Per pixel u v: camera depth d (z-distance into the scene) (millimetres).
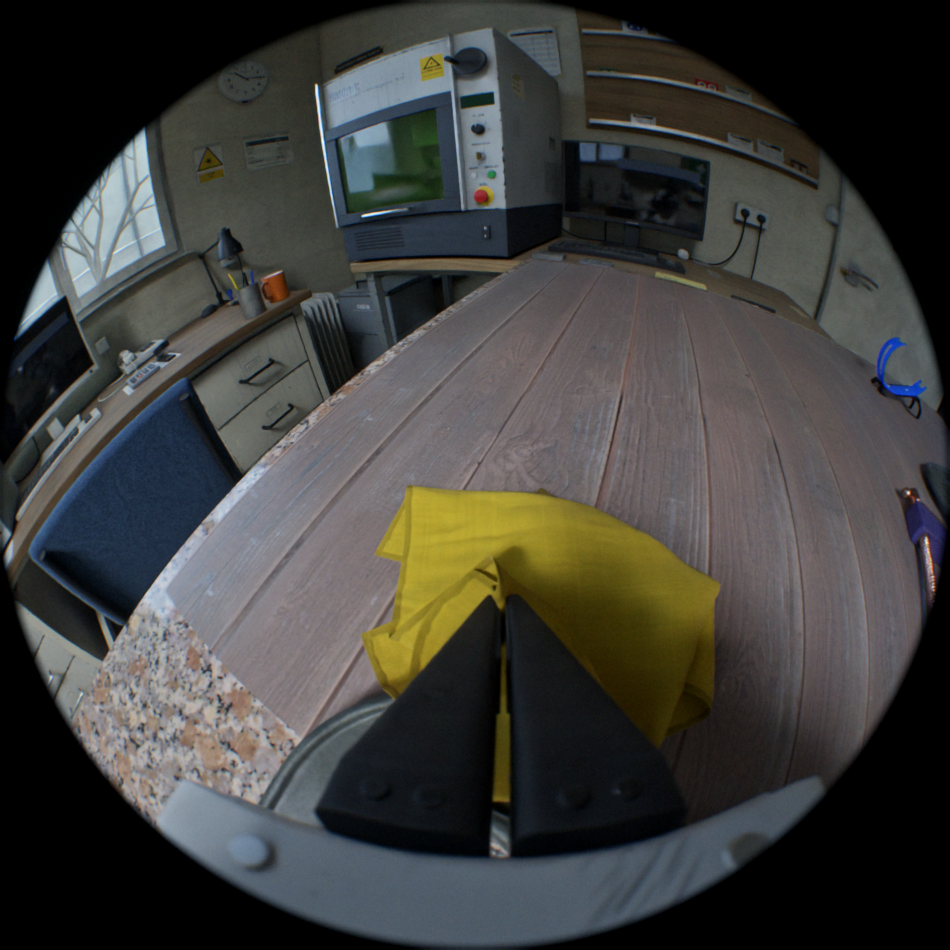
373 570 193
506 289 542
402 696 62
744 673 126
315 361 1136
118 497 341
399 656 156
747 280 888
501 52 383
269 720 130
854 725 71
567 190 960
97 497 302
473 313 462
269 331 911
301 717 132
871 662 92
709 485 218
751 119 461
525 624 96
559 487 228
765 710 107
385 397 320
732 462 232
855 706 79
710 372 331
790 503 197
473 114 534
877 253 425
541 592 163
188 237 888
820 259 704
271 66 592
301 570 194
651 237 1093
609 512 211
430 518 204
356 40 655
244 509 232
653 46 401
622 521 205
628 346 373
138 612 166
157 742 102
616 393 303
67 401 635
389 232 881
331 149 688
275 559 200
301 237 1432
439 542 195
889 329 562
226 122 673
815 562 159
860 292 595
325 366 1631
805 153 415
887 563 134
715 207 855
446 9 472
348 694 142
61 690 364
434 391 320
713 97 479
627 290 543
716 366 341
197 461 485
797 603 143
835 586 141
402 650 158
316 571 194
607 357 353
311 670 150
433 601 154
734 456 236
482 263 872
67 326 465
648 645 132
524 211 808
